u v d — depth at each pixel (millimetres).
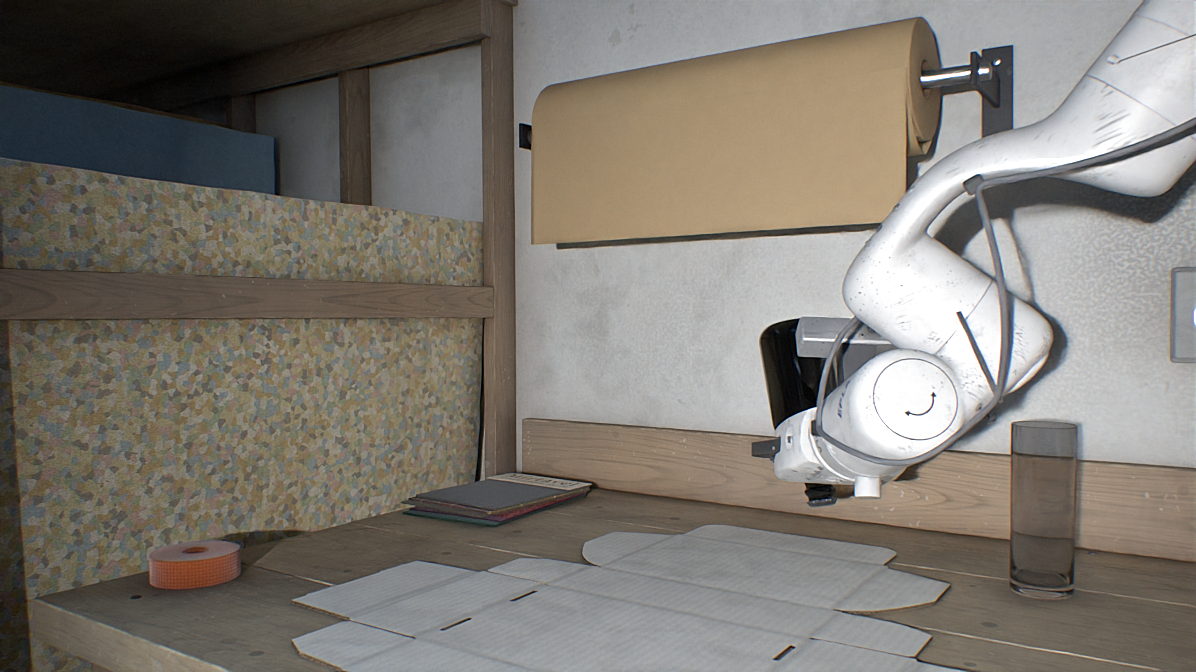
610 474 1251
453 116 1424
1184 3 516
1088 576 830
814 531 1013
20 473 835
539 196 1121
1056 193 950
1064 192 946
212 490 1004
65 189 846
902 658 627
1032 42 958
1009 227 977
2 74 1691
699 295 1190
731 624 698
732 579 817
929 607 747
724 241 1167
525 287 1354
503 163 1335
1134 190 552
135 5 1326
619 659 627
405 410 1236
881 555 898
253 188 1583
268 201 1030
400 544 962
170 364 950
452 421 1315
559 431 1299
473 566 875
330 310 1077
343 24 1426
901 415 583
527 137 1200
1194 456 887
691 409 1201
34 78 1720
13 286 789
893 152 877
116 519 915
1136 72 530
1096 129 543
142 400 928
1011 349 591
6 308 785
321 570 866
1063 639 669
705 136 991
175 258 944
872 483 680
